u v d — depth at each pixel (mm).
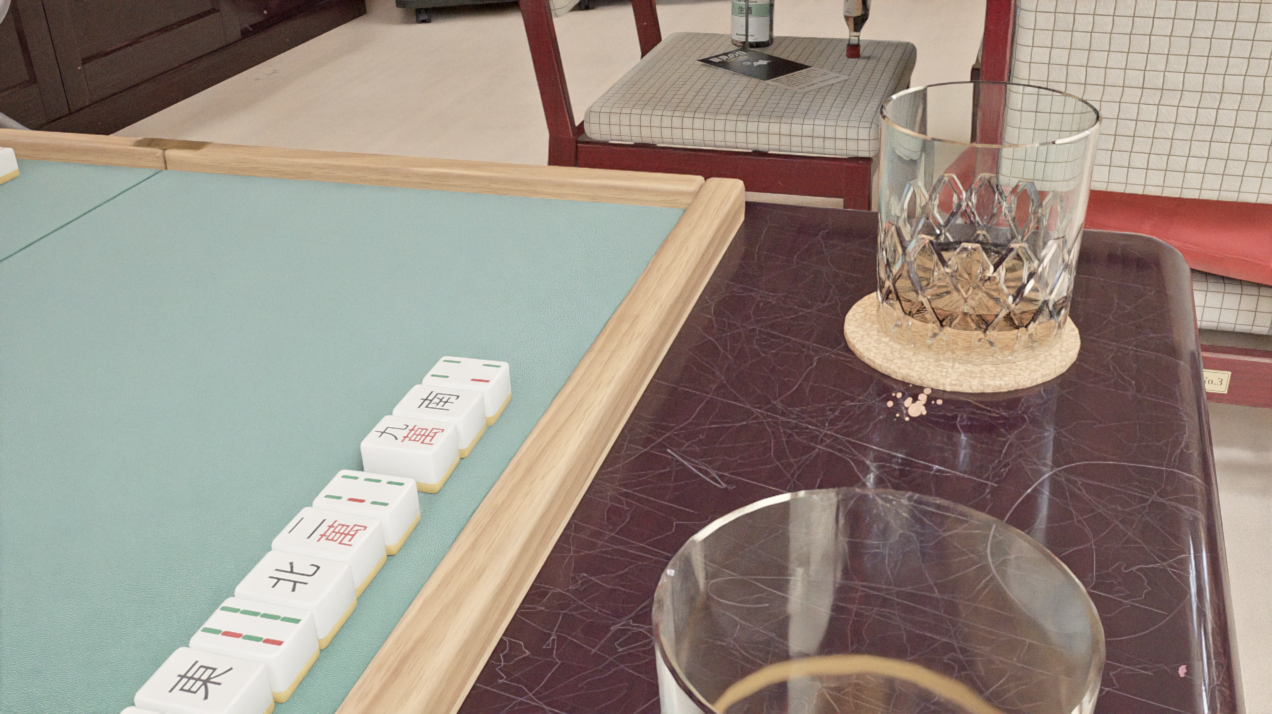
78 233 617
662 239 584
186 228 617
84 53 2641
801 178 1664
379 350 497
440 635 331
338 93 2940
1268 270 1084
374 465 407
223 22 3048
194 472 424
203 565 379
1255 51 968
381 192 651
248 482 417
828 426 456
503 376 446
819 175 1655
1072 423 452
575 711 335
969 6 3473
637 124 1704
